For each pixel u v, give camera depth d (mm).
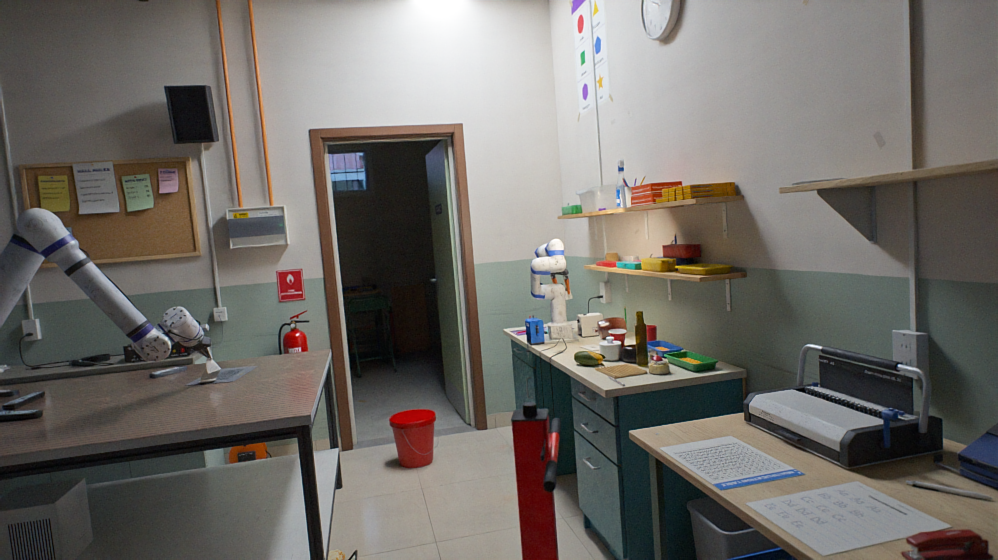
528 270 4148
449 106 3956
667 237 2811
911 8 1510
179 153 3615
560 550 2526
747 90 2158
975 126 1389
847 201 1665
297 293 3814
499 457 3618
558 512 2864
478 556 2530
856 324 1779
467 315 4094
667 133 2723
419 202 7274
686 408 2250
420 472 3483
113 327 3595
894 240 1626
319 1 3737
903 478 1313
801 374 1778
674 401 2237
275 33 3692
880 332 1698
